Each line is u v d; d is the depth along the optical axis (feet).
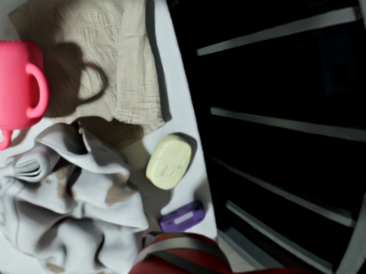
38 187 0.660
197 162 1.022
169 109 0.978
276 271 0.244
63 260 0.681
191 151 1.011
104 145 0.766
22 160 0.605
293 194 0.777
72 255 0.679
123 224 0.732
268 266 0.963
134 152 0.933
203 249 0.384
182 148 0.911
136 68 0.890
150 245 0.453
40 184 0.671
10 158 0.700
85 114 0.871
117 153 0.791
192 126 1.011
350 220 0.465
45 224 0.619
